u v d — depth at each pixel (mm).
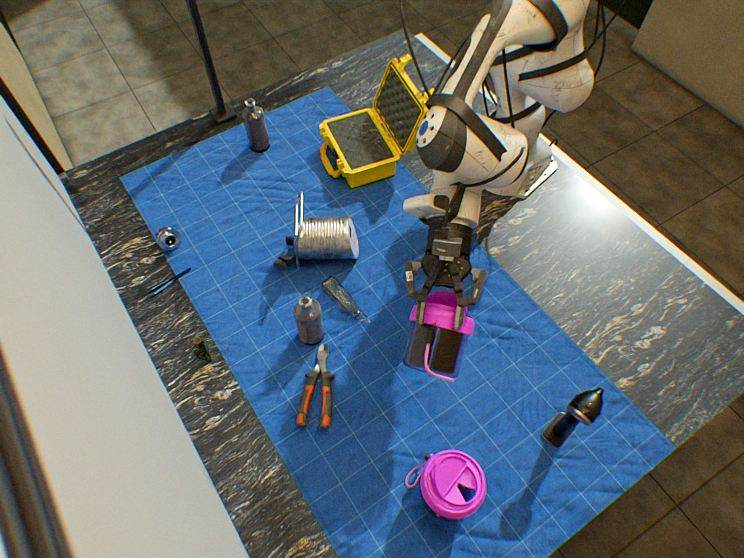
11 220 633
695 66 2617
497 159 809
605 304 1239
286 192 1420
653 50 2765
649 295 1250
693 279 1272
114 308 1063
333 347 1187
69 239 995
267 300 1251
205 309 1240
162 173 1459
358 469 1052
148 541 464
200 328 1215
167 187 1433
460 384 1140
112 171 1465
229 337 1202
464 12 3069
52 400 426
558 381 1142
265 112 1581
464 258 900
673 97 2684
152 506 536
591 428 1090
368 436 1085
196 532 664
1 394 289
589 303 1241
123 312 1165
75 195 1422
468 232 892
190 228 1361
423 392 1132
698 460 1776
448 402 1120
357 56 1711
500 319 1220
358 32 2982
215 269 1296
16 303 475
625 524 1677
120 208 1398
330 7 3105
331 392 1113
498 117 1263
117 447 532
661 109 2641
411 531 994
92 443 463
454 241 812
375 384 1142
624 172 2431
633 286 1263
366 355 1177
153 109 2672
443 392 1132
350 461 1060
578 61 1070
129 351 943
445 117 777
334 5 3115
